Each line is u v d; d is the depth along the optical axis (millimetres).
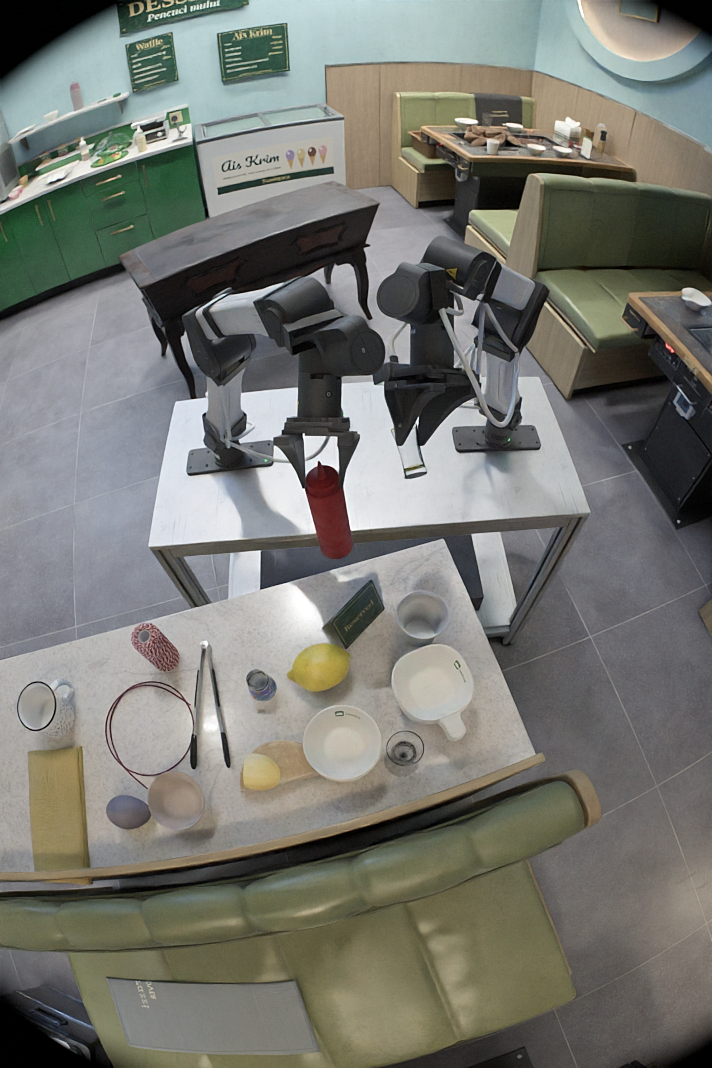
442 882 644
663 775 1520
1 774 739
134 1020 763
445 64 2874
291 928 611
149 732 812
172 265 1875
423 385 626
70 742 789
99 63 2063
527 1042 1041
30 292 2872
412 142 3349
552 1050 1013
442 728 832
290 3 2158
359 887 640
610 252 2283
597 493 2124
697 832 1398
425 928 972
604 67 2350
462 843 672
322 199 2184
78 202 2507
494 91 3158
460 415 1239
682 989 1077
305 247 2182
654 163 2479
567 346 2231
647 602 1864
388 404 700
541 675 1727
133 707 833
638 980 1128
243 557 1782
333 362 608
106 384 2480
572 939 1244
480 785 727
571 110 2904
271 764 759
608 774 1537
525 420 1236
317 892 625
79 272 2943
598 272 2332
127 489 2118
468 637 915
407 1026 823
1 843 666
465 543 1701
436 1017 839
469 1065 1004
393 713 845
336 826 694
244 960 905
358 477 1140
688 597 1872
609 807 1478
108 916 576
